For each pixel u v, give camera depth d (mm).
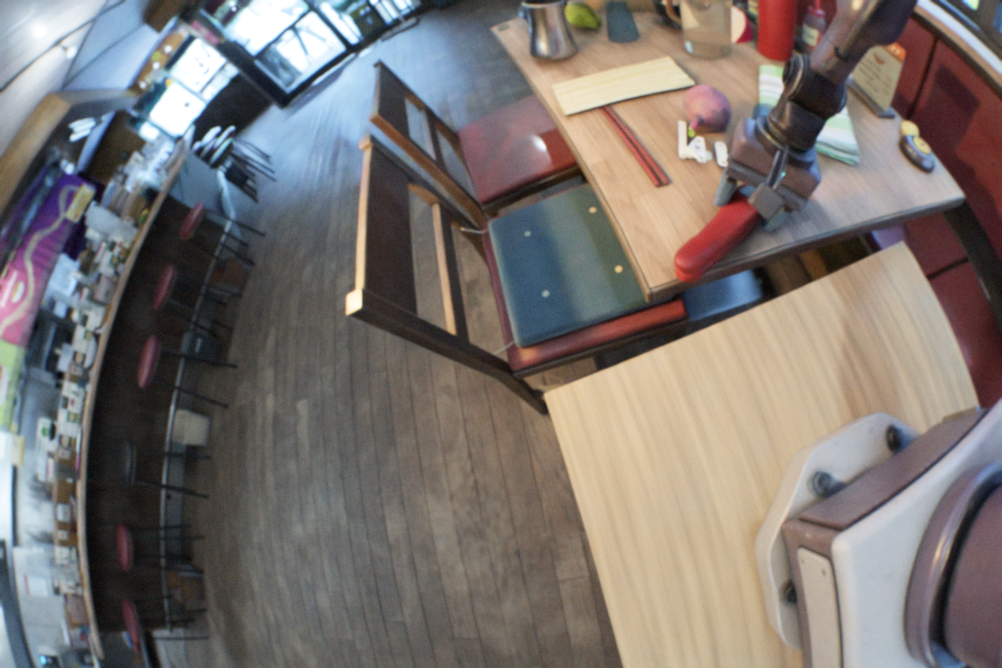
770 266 935
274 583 1404
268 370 1778
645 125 444
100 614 1071
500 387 1204
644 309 636
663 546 299
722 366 319
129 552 1220
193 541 1819
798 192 247
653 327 639
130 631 1077
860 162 287
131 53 1542
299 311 1784
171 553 1807
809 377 277
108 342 1505
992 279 255
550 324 672
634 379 353
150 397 1831
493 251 804
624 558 311
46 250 1483
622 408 351
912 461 132
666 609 279
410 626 1096
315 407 1537
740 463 290
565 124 502
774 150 223
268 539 1482
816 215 314
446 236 704
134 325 1698
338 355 1556
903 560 91
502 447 1148
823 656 124
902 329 230
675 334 681
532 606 971
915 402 209
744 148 245
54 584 824
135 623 1099
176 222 1920
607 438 349
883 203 266
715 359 324
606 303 639
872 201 275
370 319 442
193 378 2184
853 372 255
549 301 685
